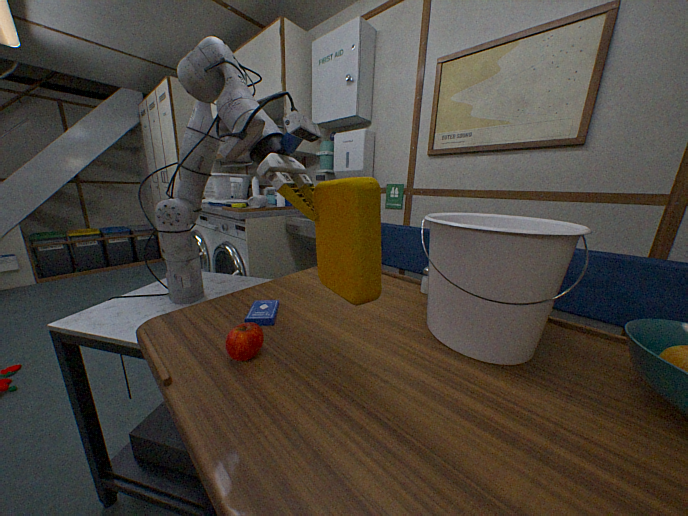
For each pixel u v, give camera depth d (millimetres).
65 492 822
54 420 1067
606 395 386
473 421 337
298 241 1595
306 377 407
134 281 2584
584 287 880
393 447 300
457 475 272
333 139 1608
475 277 422
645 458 295
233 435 309
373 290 347
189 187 733
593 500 253
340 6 1386
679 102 715
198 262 771
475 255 413
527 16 901
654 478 274
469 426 329
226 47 398
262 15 1476
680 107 715
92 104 3042
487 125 1026
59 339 631
